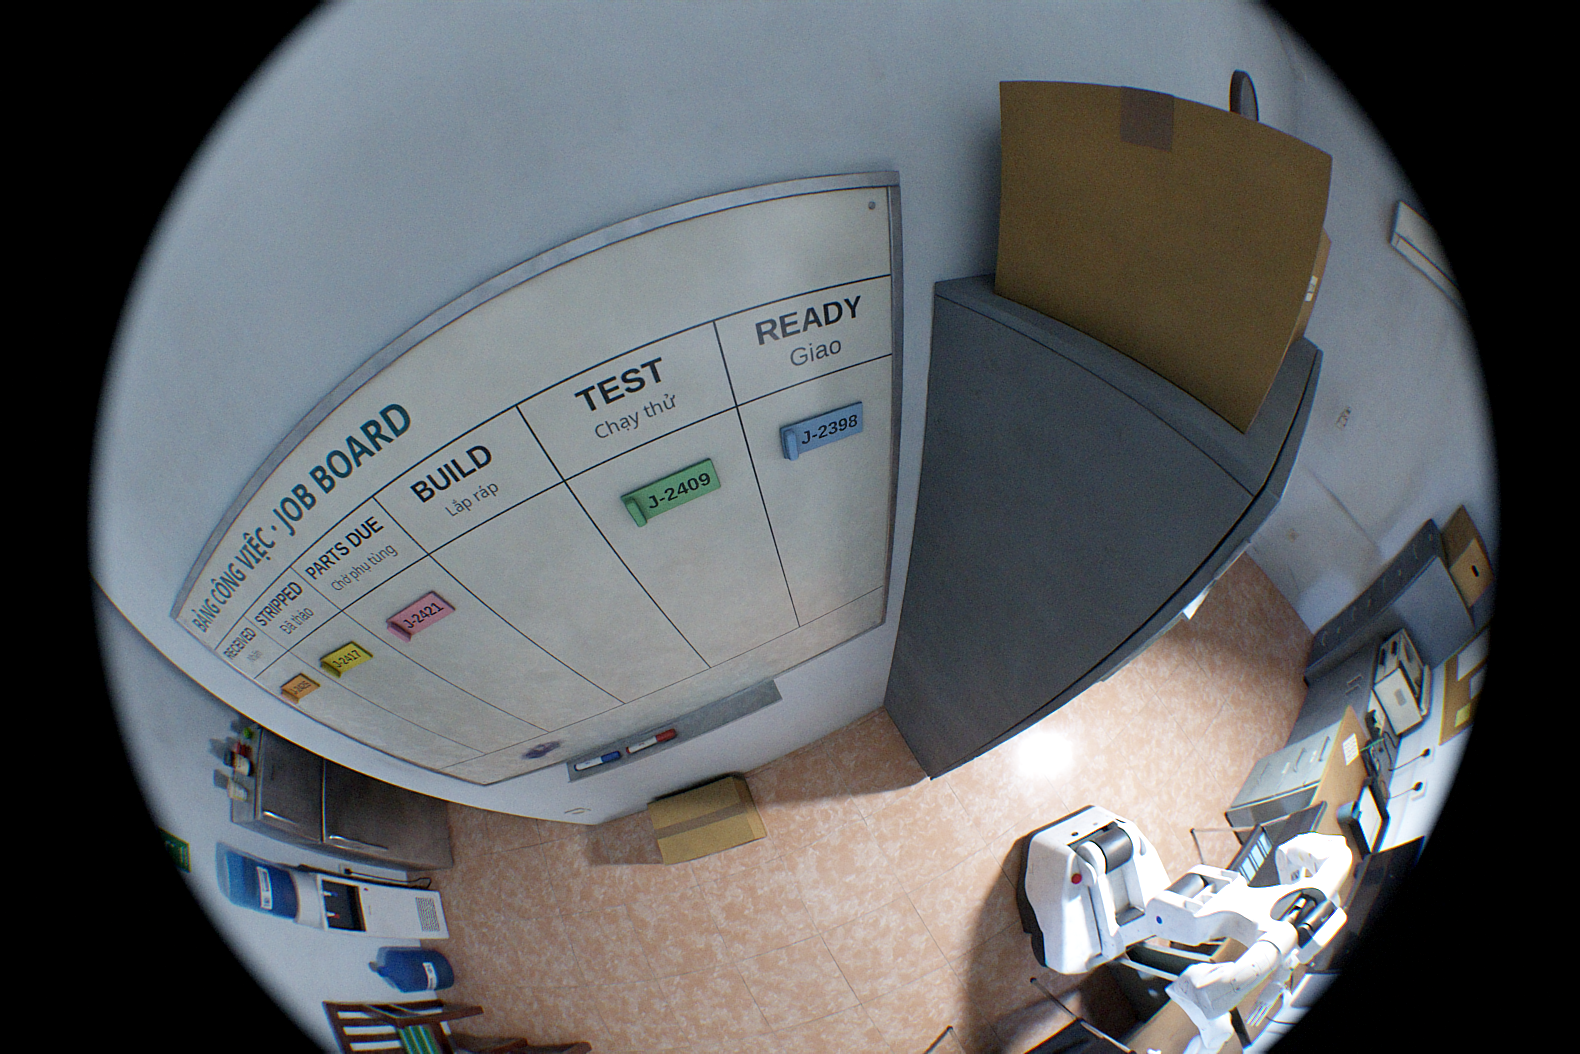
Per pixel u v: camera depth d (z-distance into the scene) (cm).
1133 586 31.6
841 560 70.6
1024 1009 67.7
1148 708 144.0
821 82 21.8
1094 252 24.2
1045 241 27.9
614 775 106.1
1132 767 128.7
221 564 15.5
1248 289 13.5
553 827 147.9
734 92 20.7
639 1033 75.3
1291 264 9.1
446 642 43.3
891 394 49.5
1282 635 134.1
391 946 62.7
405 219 16.0
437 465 29.7
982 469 49.3
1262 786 77.5
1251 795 80.6
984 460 48.2
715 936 113.7
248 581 19.5
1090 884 77.6
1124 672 159.8
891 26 18.0
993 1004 74.2
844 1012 84.6
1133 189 17.3
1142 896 66.4
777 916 119.1
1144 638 31.6
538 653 53.2
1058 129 18.9
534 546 41.3
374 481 26.4
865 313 39.9
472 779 72.6
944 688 92.7
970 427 48.0
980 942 97.2
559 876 130.4
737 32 16.4
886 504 65.1
